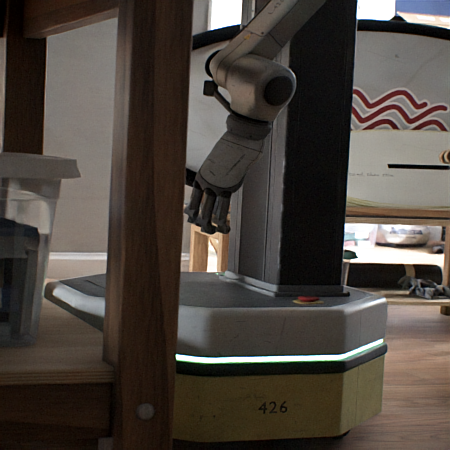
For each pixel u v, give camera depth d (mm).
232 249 2288
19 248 1558
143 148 1411
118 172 1436
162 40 1407
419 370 2800
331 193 2117
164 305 1435
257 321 1927
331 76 2099
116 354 1427
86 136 4303
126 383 1428
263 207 2159
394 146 3478
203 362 1910
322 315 1965
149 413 1435
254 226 2194
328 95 2100
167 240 1429
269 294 2100
